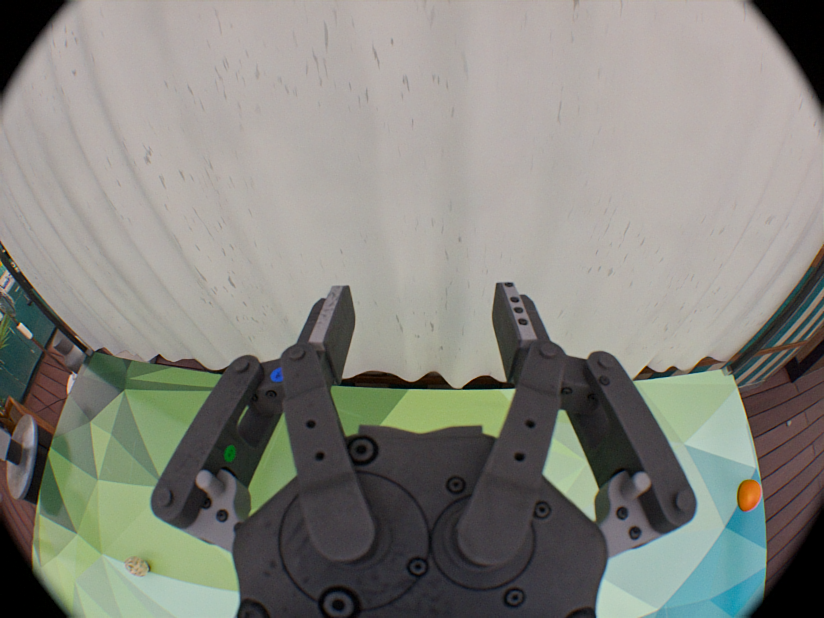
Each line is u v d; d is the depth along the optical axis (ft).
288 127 0.746
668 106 0.524
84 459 1.386
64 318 1.728
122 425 1.631
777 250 0.735
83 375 1.948
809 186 0.429
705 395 1.430
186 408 1.746
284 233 1.009
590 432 0.270
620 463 0.203
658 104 0.537
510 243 1.025
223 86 0.591
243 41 0.514
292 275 1.168
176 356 1.984
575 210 0.838
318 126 0.750
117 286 1.340
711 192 0.644
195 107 0.623
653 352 1.382
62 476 1.226
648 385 1.578
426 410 1.679
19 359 4.309
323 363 0.321
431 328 1.478
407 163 0.807
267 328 1.533
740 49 0.254
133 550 1.019
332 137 0.774
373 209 0.927
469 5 0.431
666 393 1.515
